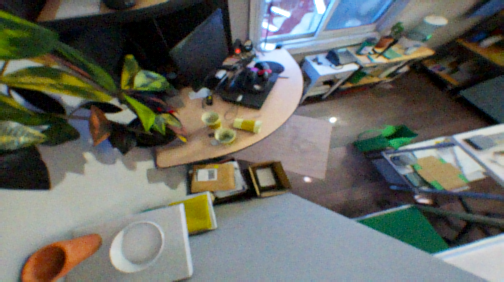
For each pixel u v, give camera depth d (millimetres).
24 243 256
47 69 206
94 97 240
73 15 337
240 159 1446
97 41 514
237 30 976
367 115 1646
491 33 1451
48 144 308
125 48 689
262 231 431
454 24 1382
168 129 618
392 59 1250
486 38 1486
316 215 460
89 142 436
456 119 1592
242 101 814
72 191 352
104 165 457
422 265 202
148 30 801
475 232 1126
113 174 477
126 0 332
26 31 151
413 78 1889
